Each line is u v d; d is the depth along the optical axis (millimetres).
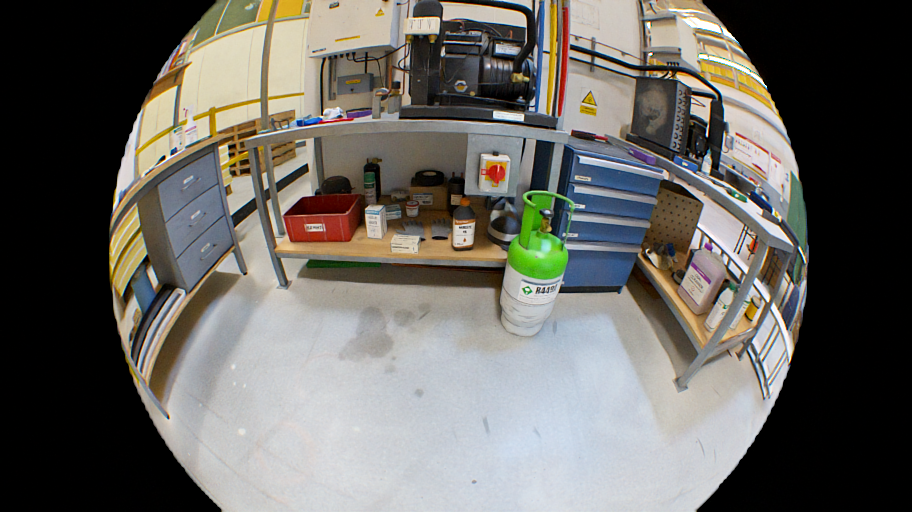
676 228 1336
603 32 1231
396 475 621
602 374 960
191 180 805
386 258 1226
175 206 711
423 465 662
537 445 725
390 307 1265
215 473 350
